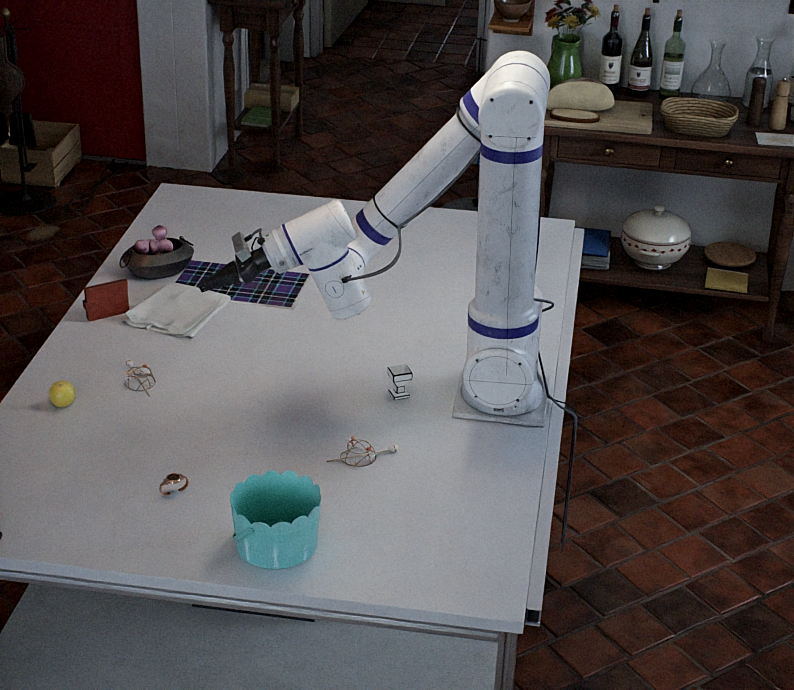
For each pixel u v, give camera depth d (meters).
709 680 3.859
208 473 3.348
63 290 5.616
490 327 3.274
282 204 4.604
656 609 4.095
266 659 3.546
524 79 3.045
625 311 5.578
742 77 5.386
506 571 3.071
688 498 4.551
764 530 4.419
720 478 4.656
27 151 6.327
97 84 6.543
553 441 3.500
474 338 3.320
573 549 4.317
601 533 4.387
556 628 4.015
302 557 3.069
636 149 5.135
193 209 4.556
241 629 3.637
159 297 4.037
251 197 4.643
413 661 3.553
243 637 3.612
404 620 2.992
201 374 3.717
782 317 5.571
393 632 3.641
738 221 5.659
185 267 4.187
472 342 3.332
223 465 3.376
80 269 5.764
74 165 6.595
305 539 3.049
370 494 3.294
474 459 3.422
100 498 3.256
